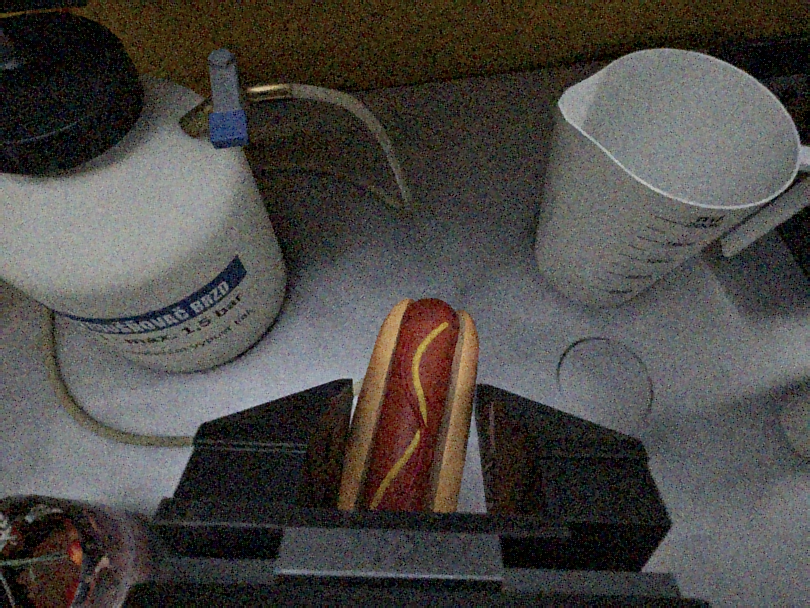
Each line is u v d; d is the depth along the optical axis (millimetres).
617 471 107
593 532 99
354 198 513
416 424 183
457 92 587
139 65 511
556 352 452
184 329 344
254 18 494
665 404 436
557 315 468
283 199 507
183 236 282
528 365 445
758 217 424
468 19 551
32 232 258
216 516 91
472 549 88
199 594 80
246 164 328
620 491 103
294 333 445
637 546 103
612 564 107
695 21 630
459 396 185
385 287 470
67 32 252
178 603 79
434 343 189
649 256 370
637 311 475
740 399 442
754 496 407
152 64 513
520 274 485
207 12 478
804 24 679
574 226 393
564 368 445
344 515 92
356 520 91
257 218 352
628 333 464
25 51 227
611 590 89
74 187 253
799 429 414
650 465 413
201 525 90
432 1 522
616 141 441
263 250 373
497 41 587
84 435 398
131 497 380
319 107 565
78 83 238
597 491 102
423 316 192
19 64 225
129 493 381
